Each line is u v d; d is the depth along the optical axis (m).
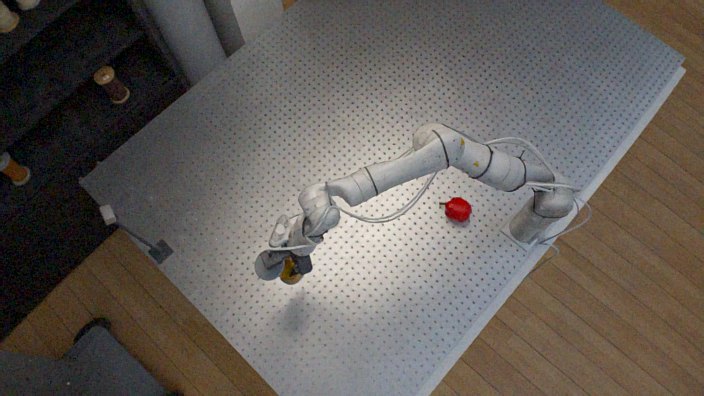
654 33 2.900
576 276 2.377
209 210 1.671
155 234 1.643
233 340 1.514
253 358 1.494
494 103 1.805
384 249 1.610
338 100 1.822
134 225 1.656
